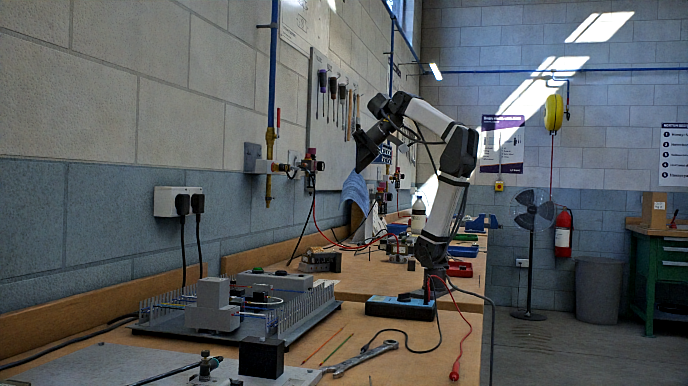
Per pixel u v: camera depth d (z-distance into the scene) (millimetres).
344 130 2787
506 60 5408
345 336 1058
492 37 5441
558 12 5284
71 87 1000
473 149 1467
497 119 5427
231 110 1614
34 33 915
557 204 5196
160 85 1266
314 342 1012
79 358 843
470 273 1784
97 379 760
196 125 1427
